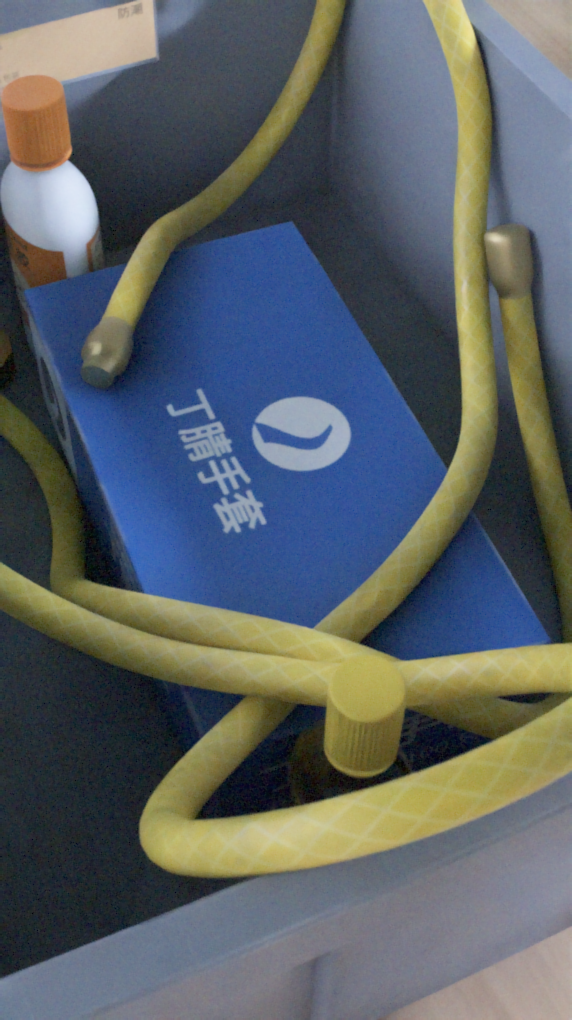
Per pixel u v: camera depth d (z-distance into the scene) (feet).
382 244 2.045
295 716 1.309
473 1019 1.365
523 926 1.290
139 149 1.932
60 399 1.630
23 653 1.600
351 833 0.840
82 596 1.419
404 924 1.102
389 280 2.021
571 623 1.582
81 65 2.414
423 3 1.656
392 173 1.923
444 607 1.391
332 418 1.557
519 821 0.919
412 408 1.855
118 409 1.564
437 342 1.937
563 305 1.596
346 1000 1.212
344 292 2.003
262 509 1.472
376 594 1.349
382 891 0.889
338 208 2.128
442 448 1.809
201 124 1.947
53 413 1.770
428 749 1.452
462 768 0.843
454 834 0.913
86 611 1.351
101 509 1.544
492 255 1.604
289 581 1.411
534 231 1.600
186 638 1.307
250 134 2.001
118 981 0.845
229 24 1.834
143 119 1.895
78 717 1.545
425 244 1.902
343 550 1.437
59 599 1.363
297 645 1.264
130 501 1.478
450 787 0.836
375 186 1.995
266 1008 1.120
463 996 1.382
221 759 1.195
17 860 1.431
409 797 0.837
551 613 1.641
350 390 1.585
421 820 0.834
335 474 1.503
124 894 1.408
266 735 1.263
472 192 1.611
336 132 2.062
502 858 0.946
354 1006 1.242
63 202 1.656
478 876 0.953
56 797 1.480
